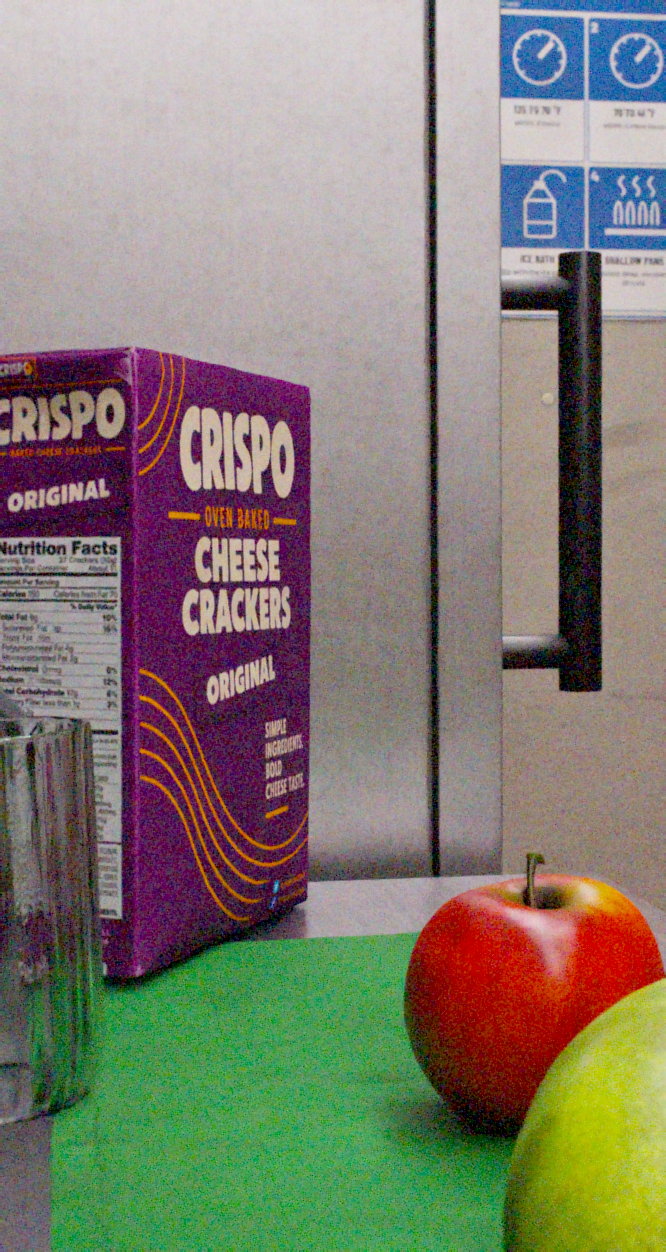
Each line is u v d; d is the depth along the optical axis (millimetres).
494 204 913
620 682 2510
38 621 646
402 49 898
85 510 639
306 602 776
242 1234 417
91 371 635
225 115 886
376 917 762
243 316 891
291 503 759
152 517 642
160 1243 412
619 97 2472
